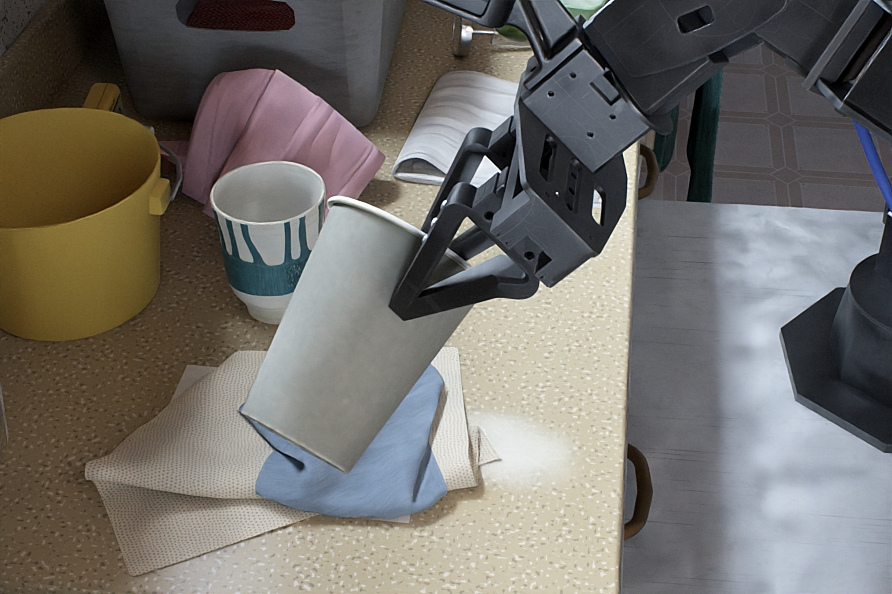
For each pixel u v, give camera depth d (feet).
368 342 2.026
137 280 3.203
